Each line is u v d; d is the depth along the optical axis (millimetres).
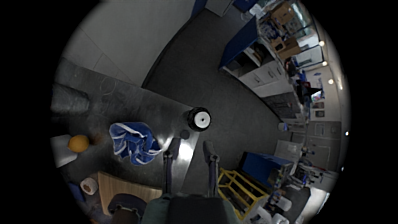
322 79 1865
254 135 1767
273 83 1083
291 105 1311
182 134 266
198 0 779
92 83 160
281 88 1078
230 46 1207
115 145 189
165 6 395
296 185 828
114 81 197
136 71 644
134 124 192
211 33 1366
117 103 205
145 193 214
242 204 1815
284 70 736
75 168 111
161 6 361
